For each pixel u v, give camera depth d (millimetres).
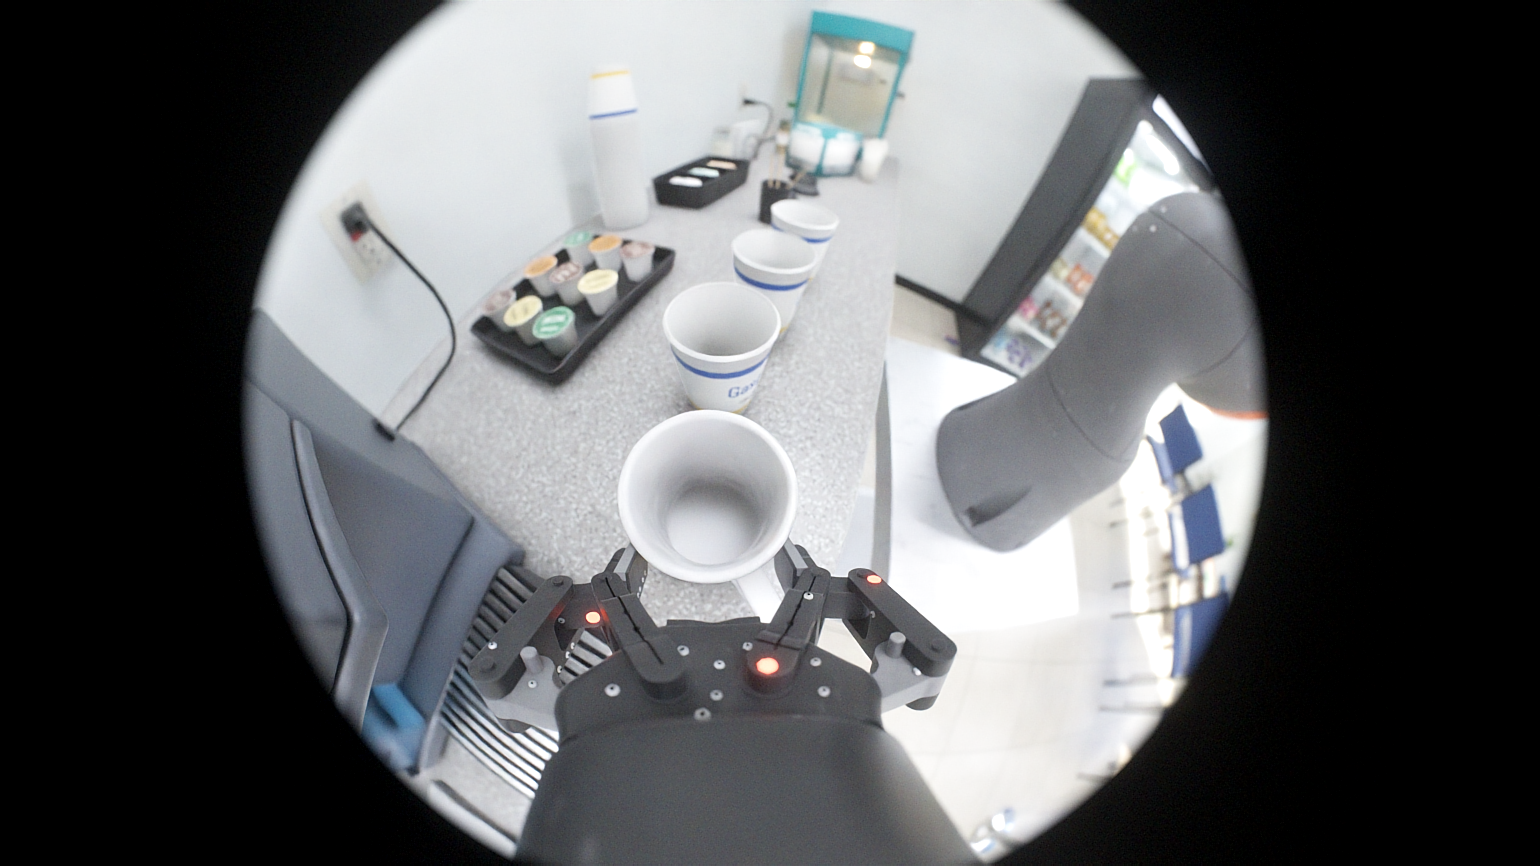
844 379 342
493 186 287
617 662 60
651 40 328
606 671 56
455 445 242
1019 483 252
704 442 179
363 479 83
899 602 87
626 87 281
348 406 107
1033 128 811
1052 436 214
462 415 261
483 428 258
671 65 420
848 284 447
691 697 52
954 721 686
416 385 270
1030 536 268
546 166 353
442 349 305
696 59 461
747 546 231
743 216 542
